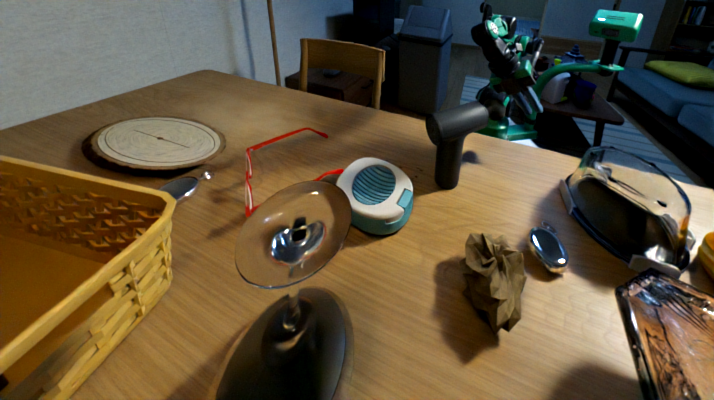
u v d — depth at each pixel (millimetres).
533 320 220
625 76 1867
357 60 891
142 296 198
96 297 215
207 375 179
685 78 1530
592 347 206
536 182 377
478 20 3432
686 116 1304
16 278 224
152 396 169
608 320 223
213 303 218
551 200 347
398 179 326
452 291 237
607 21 530
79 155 373
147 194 223
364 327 209
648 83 1628
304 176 361
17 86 535
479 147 450
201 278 235
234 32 996
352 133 467
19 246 249
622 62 1983
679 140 1603
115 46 673
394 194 303
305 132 461
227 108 523
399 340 203
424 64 1597
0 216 258
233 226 284
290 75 1310
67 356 157
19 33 530
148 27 735
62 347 154
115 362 182
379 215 275
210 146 382
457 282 245
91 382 173
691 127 1266
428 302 228
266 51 1161
